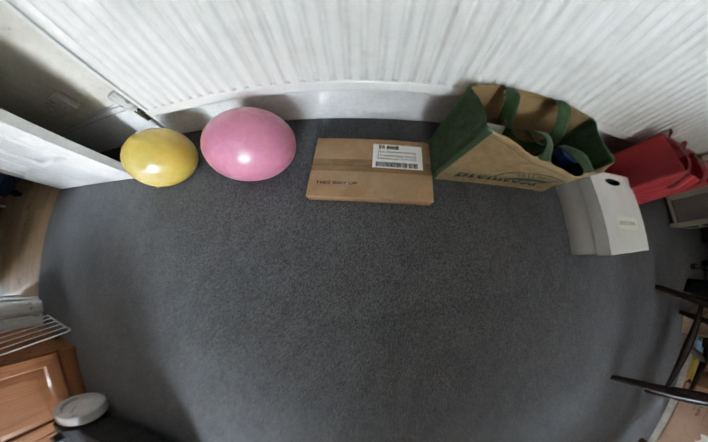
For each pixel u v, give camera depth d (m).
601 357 0.330
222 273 0.424
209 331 0.386
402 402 0.338
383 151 0.461
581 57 0.169
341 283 0.419
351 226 0.450
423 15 0.171
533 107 0.327
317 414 0.329
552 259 0.421
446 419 0.317
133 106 0.313
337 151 0.462
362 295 0.411
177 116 0.449
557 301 0.391
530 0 0.105
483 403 0.325
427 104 0.451
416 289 0.413
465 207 0.459
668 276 0.378
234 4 0.139
